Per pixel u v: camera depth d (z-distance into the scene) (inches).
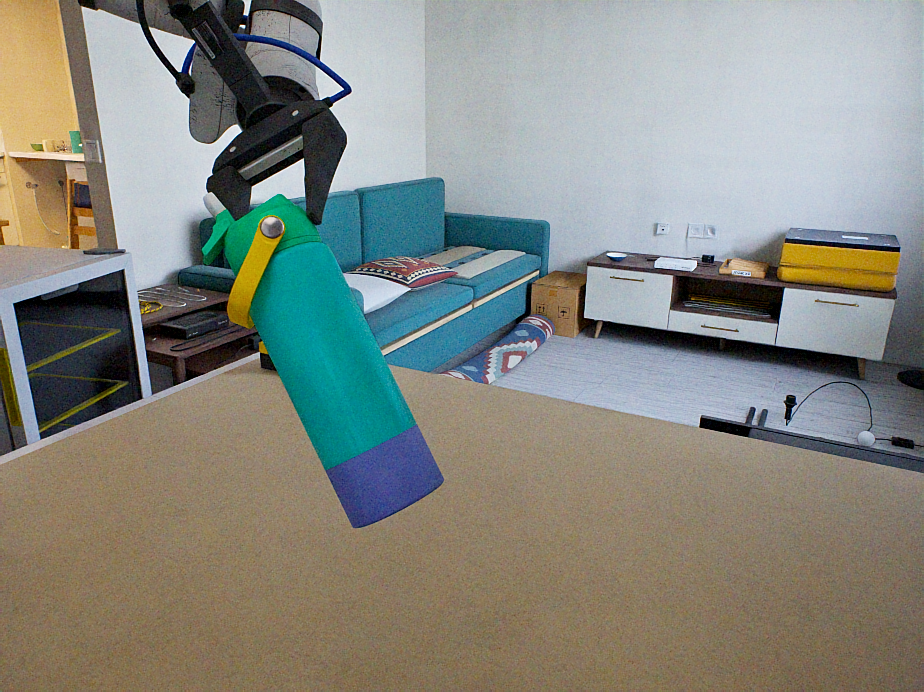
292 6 26.79
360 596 28.95
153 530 33.36
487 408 47.37
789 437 68.95
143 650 25.99
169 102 111.78
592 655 25.93
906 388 132.59
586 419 45.82
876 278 128.44
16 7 223.06
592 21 155.02
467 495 36.62
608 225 166.13
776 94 142.31
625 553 31.93
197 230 120.77
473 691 24.27
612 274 151.82
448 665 25.40
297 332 18.38
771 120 144.02
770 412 121.34
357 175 158.92
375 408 18.46
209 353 96.25
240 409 46.86
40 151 230.66
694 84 148.90
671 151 154.83
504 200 176.91
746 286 153.68
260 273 18.16
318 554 31.65
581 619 27.76
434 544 32.45
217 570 30.51
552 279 164.80
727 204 152.46
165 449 41.28
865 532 33.75
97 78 100.52
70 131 220.61
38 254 78.65
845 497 36.80
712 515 35.02
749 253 153.15
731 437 43.47
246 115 23.81
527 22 161.77
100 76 100.87
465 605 28.47
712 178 152.42
